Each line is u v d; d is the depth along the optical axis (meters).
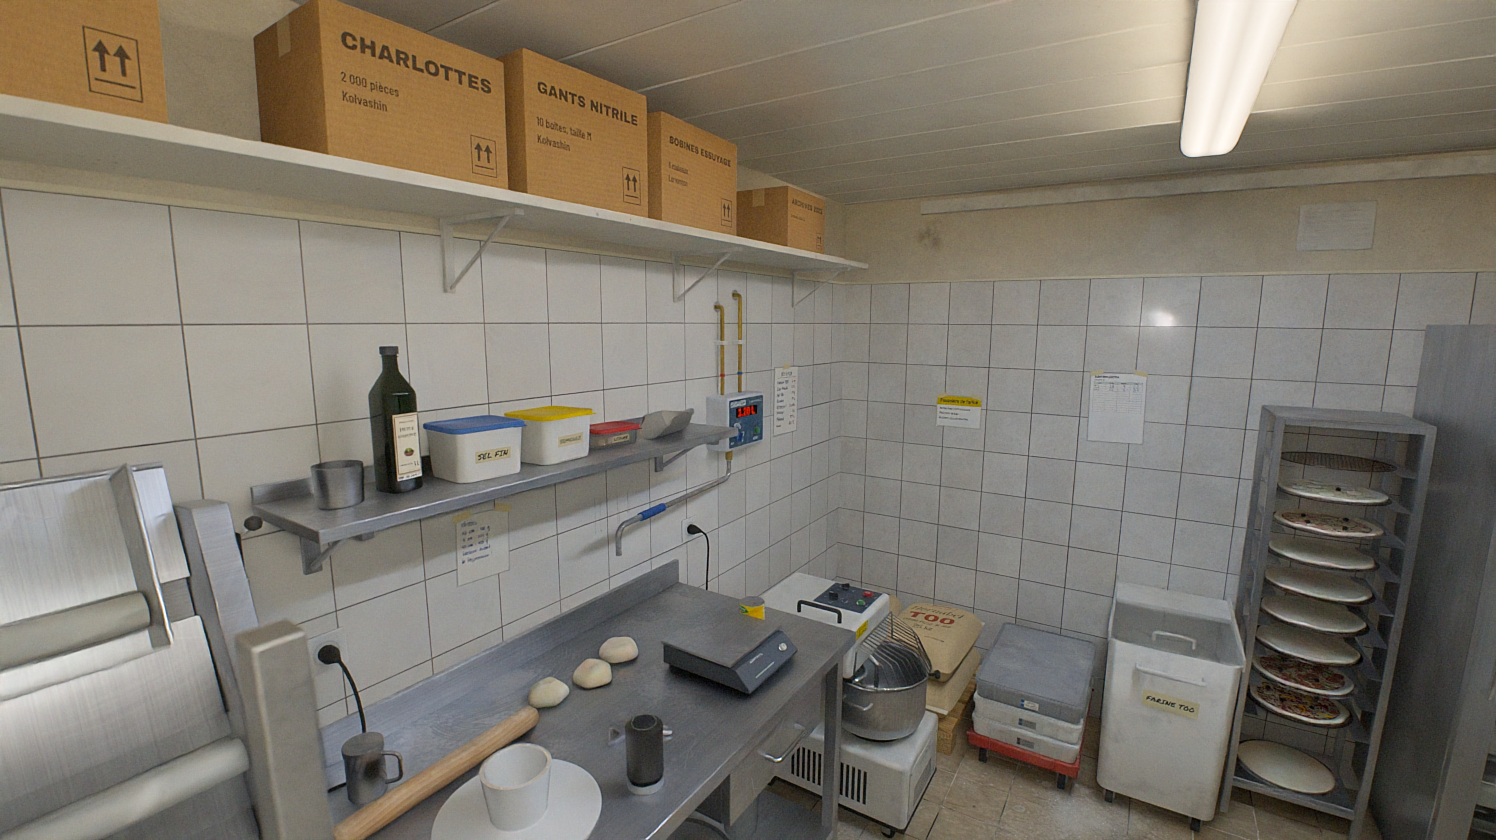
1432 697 1.819
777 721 1.536
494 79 1.225
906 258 3.136
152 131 0.789
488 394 1.597
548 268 1.720
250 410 1.168
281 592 1.236
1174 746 2.193
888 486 3.333
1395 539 2.048
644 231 1.664
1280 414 2.145
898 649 2.235
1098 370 2.738
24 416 0.918
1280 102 1.656
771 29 1.295
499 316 1.605
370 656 1.397
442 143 1.151
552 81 1.339
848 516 3.481
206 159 0.898
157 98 0.813
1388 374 2.230
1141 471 2.698
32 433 0.927
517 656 1.708
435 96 1.132
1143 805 2.375
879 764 2.169
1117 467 2.746
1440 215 2.106
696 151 1.746
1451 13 1.145
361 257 1.312
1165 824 2.276
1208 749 2.137
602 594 1.981
